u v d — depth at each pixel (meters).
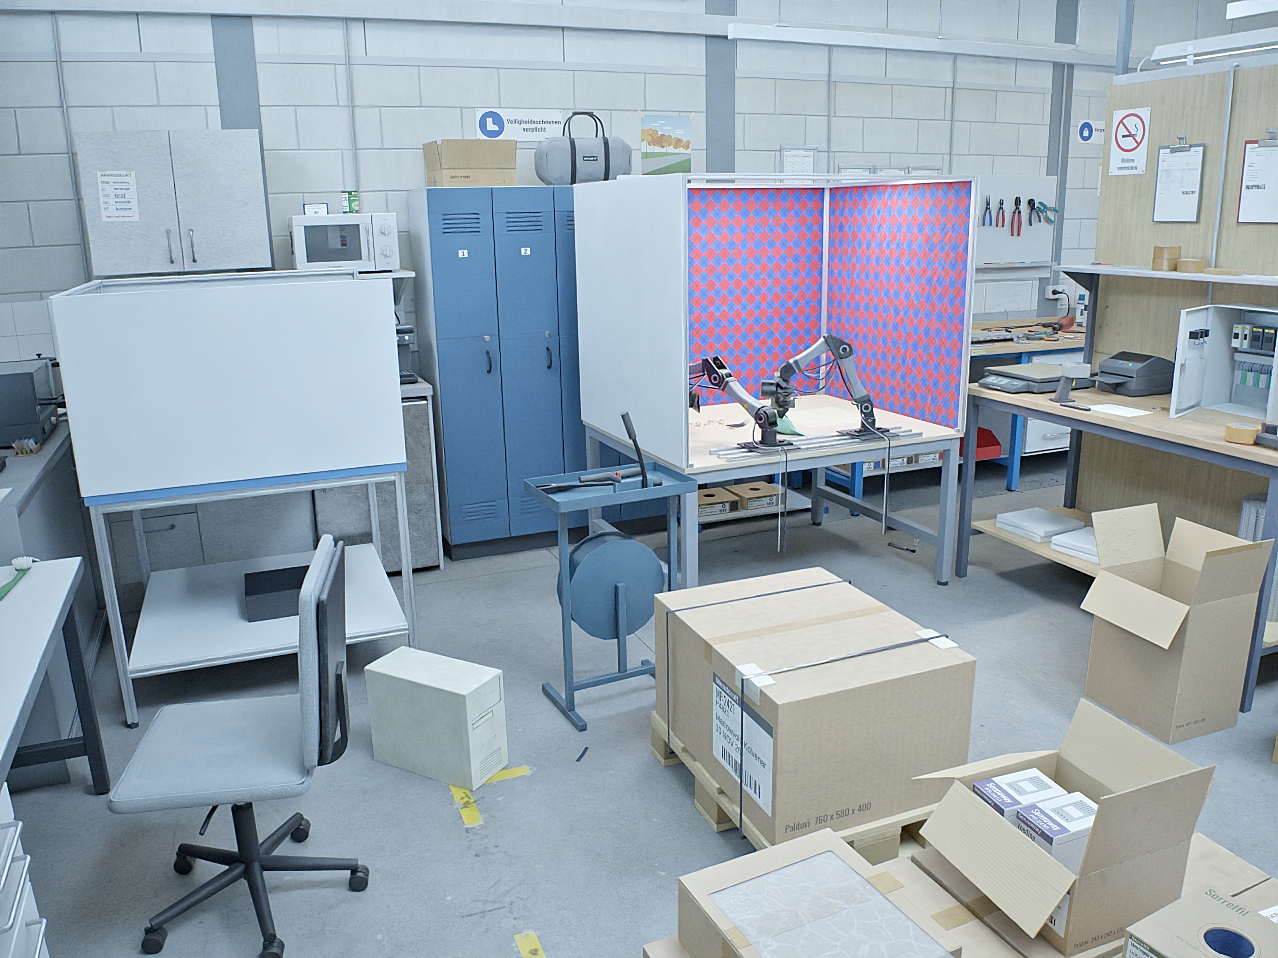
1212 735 3.120
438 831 2.733
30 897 1.874
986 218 6.238
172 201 4.179
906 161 5.931
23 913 1.809
